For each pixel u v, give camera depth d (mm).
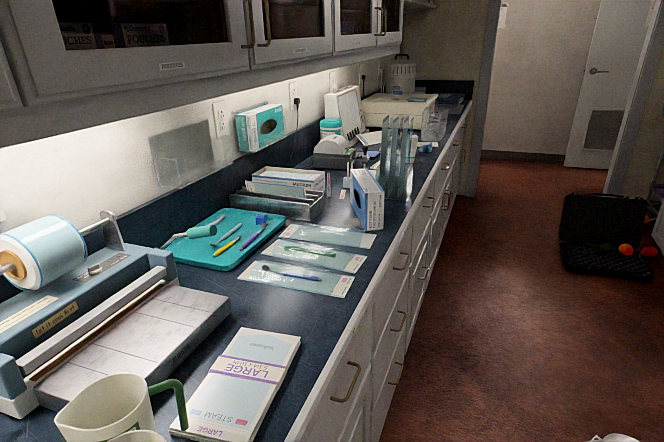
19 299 801
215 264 1093
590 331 2152
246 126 1462
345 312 930
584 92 4257
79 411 568
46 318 758
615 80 4131
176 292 930
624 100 4168
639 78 3103
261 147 1537
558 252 2893
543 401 1761
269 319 914
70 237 806
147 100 727
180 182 1259
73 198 945
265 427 667
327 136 1919
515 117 4692
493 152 4917
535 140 4712
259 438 650
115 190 1046
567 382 1852
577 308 2325
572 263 2669
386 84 3124
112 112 665
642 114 3181
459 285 2549
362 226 1329
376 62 3005
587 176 4300
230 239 1262
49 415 702
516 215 3467
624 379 1865
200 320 838
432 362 1971
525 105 4610
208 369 784
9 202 823
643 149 3266
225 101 1404
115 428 524
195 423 661
